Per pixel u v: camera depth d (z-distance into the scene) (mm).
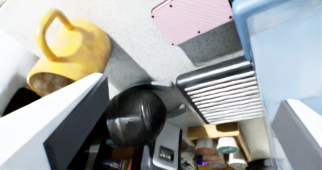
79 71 231
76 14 267
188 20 240
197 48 290
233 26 254
